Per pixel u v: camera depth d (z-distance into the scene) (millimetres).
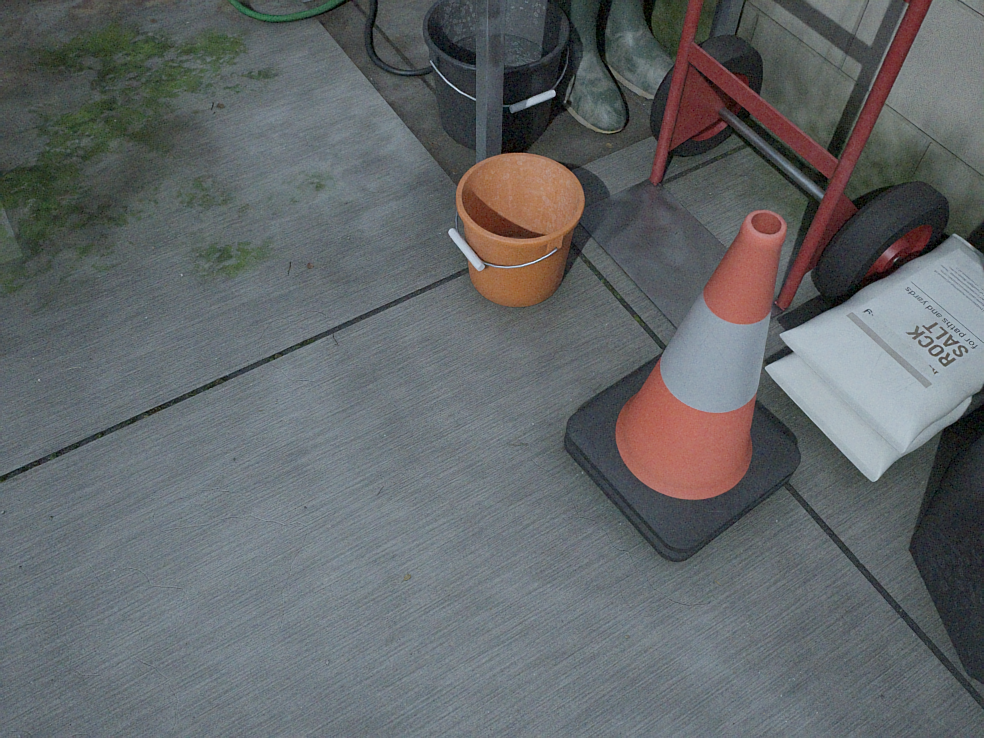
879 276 1556
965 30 1388
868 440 1352
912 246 1535
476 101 1567
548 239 1421
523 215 1639
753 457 1344
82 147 1815
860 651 1234
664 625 1251
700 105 1667
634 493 1308
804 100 1744
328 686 1195
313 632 1238
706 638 1241
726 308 1048
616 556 1311
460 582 1284
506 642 1234
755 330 1069
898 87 1541
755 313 1046
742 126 1683
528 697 1191
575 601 1270
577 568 1299
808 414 1402
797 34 1687
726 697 1194
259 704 1180
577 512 1352
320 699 1185
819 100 1710
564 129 1870
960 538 1212
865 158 1673
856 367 1306
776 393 1486
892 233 1402
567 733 1164
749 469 1332
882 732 1171
